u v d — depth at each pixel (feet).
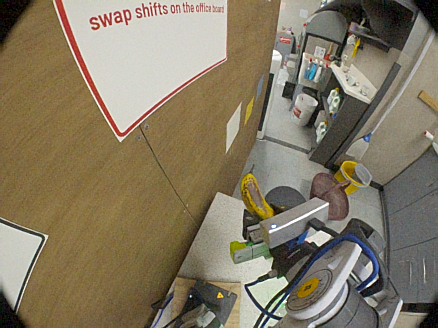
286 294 0.419
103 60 0.279
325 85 5.168
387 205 3.518
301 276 0.407
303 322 0.205
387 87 2.084
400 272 1.971
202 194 1.565
